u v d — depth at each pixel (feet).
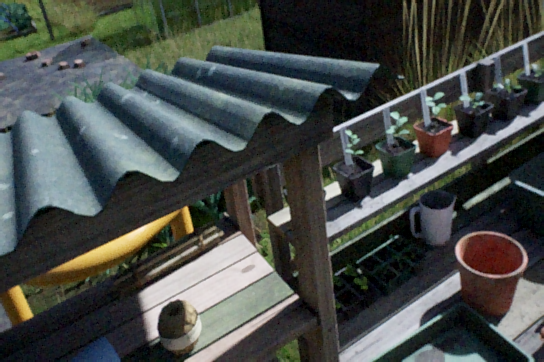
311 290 3.188
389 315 4.726
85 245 2.121
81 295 3.814
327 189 4.669
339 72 2.435
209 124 2.372
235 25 25.736
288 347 7.734
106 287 3.843
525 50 5.382
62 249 2.073
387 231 5.437
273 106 2.386
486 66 5.401
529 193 5.150
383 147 4.663
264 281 3.589
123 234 2.198
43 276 5.123
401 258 5.017
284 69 2.892
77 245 2.102
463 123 5.008
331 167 12.750
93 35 31.402
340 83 2.393
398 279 4.997
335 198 4.519
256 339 3.147
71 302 3.764
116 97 3.184
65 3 45.017
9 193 2.205
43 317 3.675
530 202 5.189
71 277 5.134
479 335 4.335
